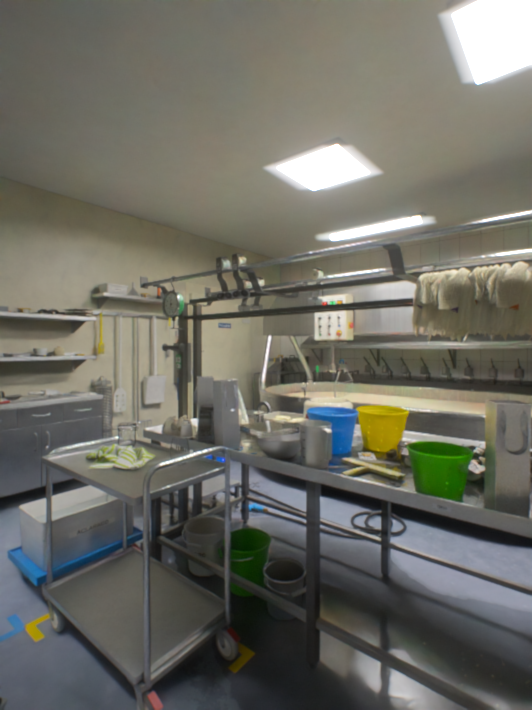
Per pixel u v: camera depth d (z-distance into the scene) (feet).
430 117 8.253
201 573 7.347
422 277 5.105
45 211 12.066
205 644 5.666
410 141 9.217
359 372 18.820
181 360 8.490
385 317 11.797
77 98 7.619
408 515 10.014
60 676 5.113
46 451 10.857
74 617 5.291
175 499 11.072
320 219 14.842
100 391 13.003
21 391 11.573
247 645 5.647
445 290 4.869
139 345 14.731
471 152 9.737
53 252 12.262
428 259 16.721
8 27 5.925
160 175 11.038
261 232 16.520
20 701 4.751
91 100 7.681
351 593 6.840
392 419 6.170
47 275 12.126
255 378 20.170
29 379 11.742
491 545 8.494
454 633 5.881
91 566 6.558
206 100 7.684
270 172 10.851
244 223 15.319
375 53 6.455
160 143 9.305
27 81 7.130
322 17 5.749
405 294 11.404
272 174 10.977
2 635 5.838
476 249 15.540
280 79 7.082
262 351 20.613
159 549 7.528
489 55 6.307
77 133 8.867
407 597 6.730
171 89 7.355
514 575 7.376
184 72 6.900
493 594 6.809
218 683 5.007
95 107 7.906
